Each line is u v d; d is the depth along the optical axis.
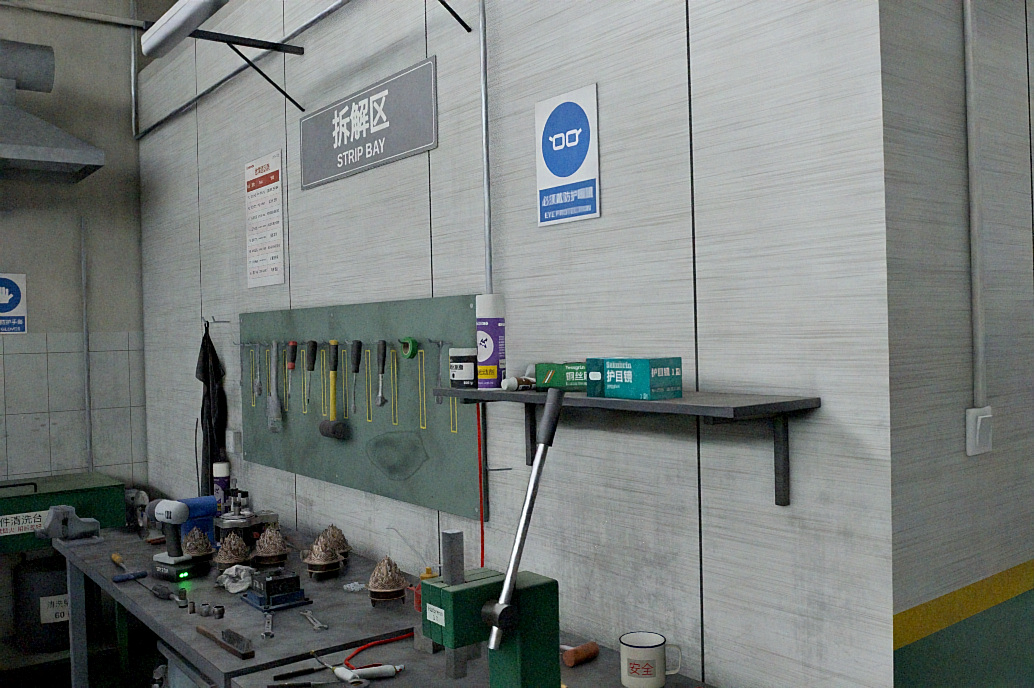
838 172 1.588
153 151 4.711
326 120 3.123
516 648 1.474
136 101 4.910
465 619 1.406
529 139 2.263
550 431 1.460
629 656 1.808
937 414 1.620
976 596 1.705
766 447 1.725
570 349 2.161
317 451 3.213
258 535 2.901
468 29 2.441
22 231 4.568
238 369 3.836
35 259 4.603
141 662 4.401
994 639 1.750
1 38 4.511
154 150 4.697
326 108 3.121
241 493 3.365
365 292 2.944
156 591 2.528
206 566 2.838
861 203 1.555
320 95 3.167
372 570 2.779
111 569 2.850
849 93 1.567
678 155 1.879
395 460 2.785
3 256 4.514
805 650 1.665
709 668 1.847
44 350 4.626
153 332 4.782
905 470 1.553
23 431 4.563
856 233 1.564
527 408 2.260
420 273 2.678
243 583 2.599
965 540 1.680
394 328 2.769
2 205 4.513
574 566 2.170
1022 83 1.843
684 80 1.861
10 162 4.481
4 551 3.919
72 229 4.711
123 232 4.866
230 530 2.856
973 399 1.701
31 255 4.592
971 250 1.695
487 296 2.049
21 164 4.516
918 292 1.583
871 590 1.557
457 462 2.518
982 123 1.735
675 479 1.909
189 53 4.239
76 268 4.722
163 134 4.572
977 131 1.691
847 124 1.572
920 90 1.596
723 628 1.816
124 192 4.870
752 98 1.729
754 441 1.746
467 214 2.482
